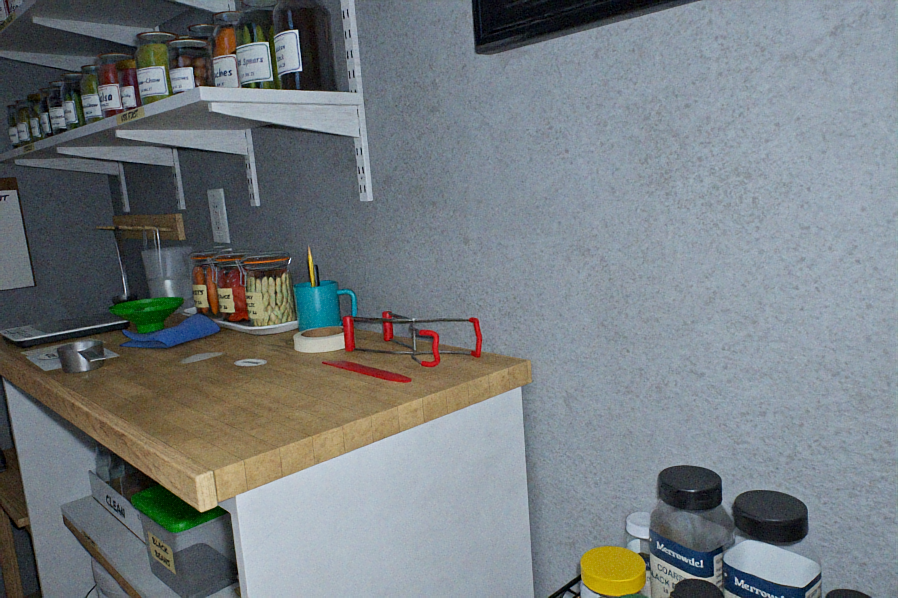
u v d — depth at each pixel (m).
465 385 0.920
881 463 0.692
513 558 1.027
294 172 1.394
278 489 0.749
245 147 1.490
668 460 0.869
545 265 0.959
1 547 2.036
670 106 0.787
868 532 0.713
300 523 0.772
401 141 1.137
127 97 1.293
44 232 2.093
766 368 0.758
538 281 0.973
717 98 0.747
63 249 2.130
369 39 1.152
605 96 0.845
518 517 1.028
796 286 0.721
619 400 0.907
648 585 0.828
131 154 1.715
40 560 1.611
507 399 0.992
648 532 0.818
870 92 0.645
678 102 0.779
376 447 0.836
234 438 0.776
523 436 1.022
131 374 1.102
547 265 0.957
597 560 0.763
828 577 0.750
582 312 0.927
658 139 0.804
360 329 1.313
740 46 0.721
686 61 0.765
